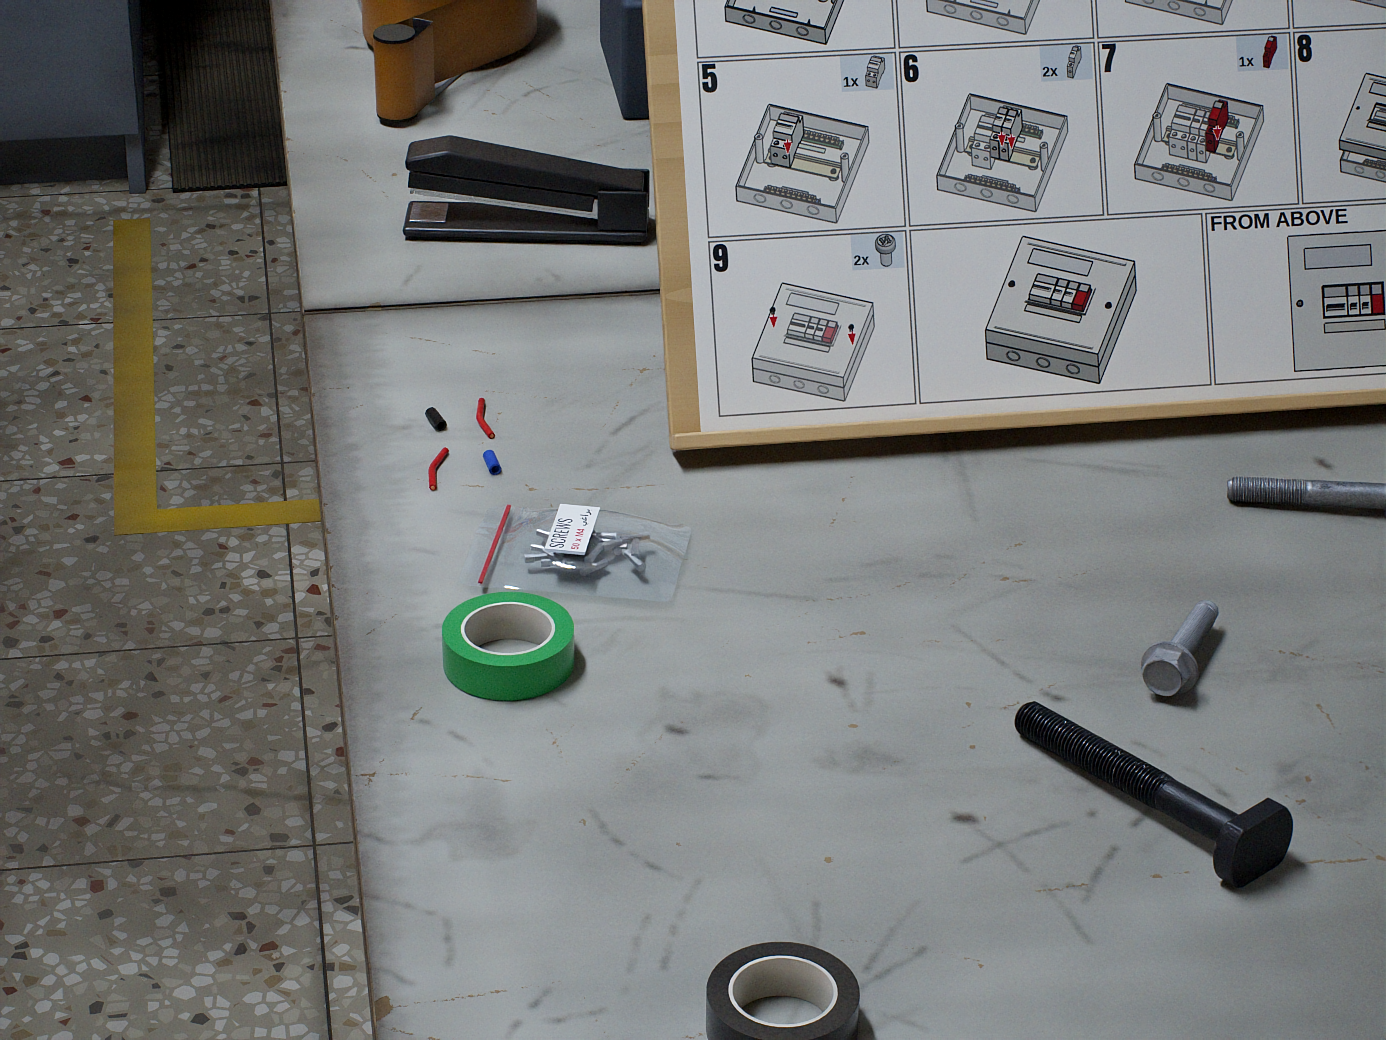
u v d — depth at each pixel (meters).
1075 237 1.668
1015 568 1.572
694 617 1.534
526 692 1.475
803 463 1.650
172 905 2.646
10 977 2.570
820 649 1.514
